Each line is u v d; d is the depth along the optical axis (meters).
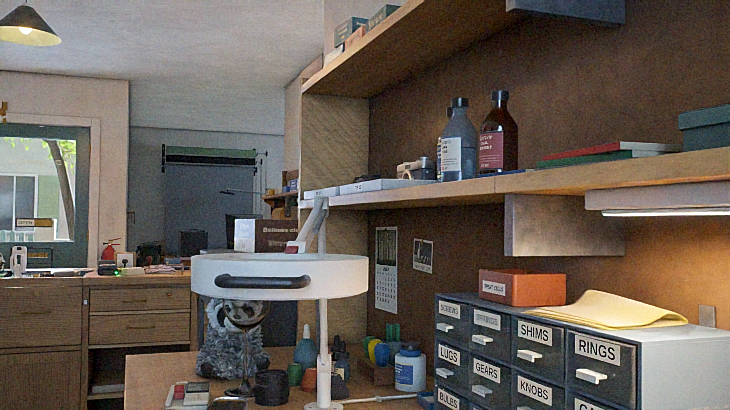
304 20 4.472
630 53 0.854
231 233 8.269
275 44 5.079
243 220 1.969
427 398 1.177
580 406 0.705
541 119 1.038
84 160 6.281
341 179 1.763
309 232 0.892
